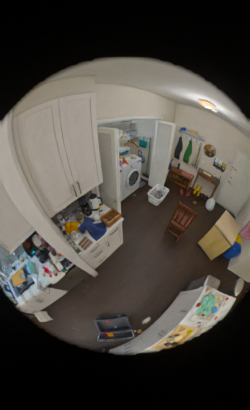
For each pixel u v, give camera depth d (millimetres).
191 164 3143
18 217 702
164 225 2610
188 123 2359
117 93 1039
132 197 3219
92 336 849
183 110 2155
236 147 1652
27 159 580
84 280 1757
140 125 2657
